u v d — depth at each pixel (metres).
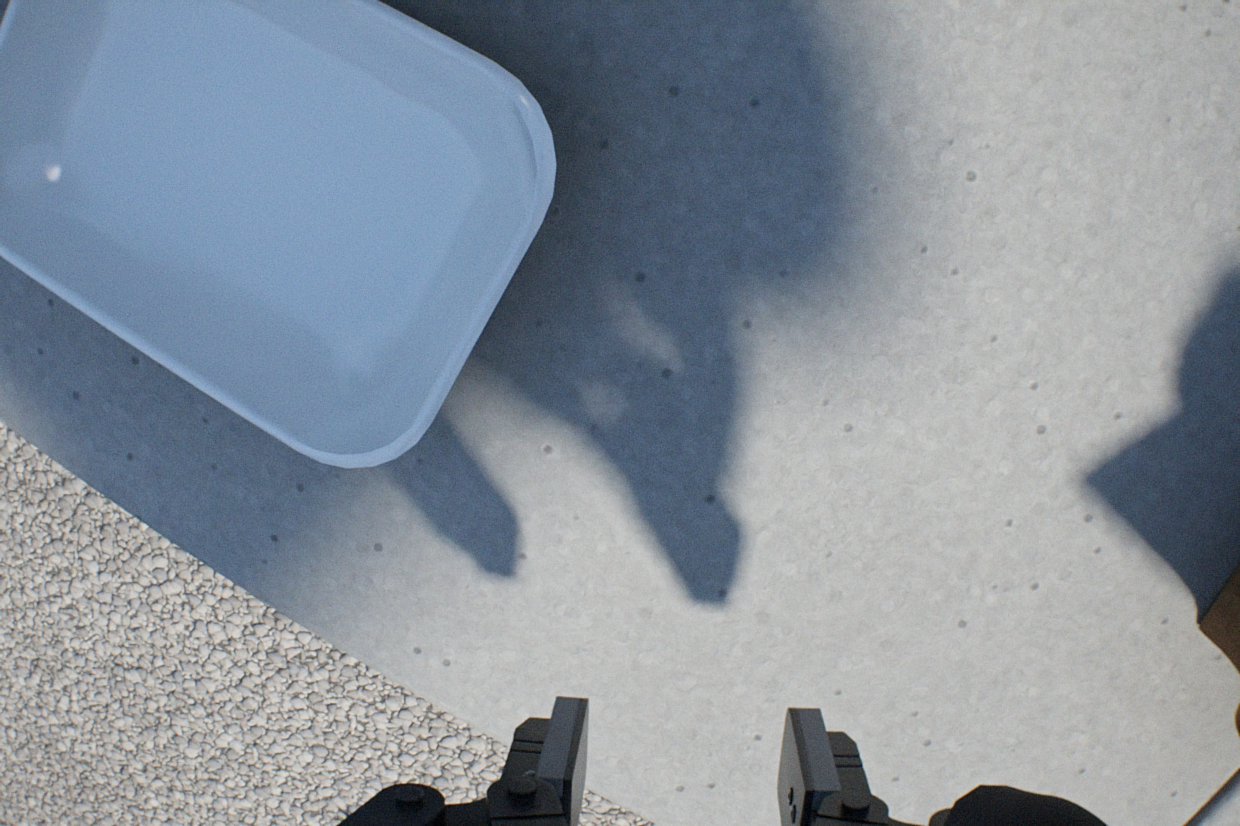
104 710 1.262
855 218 0.208
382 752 1.189
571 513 0.240
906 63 0.196
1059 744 0.239
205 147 0.221
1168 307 0.200
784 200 0.209
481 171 0.209
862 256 0.210
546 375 0.230
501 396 0.234
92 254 0.222
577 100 0.210
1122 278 0.201
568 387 0.230
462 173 0.212
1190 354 0.203
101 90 0.220
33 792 1.360
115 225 0.227
